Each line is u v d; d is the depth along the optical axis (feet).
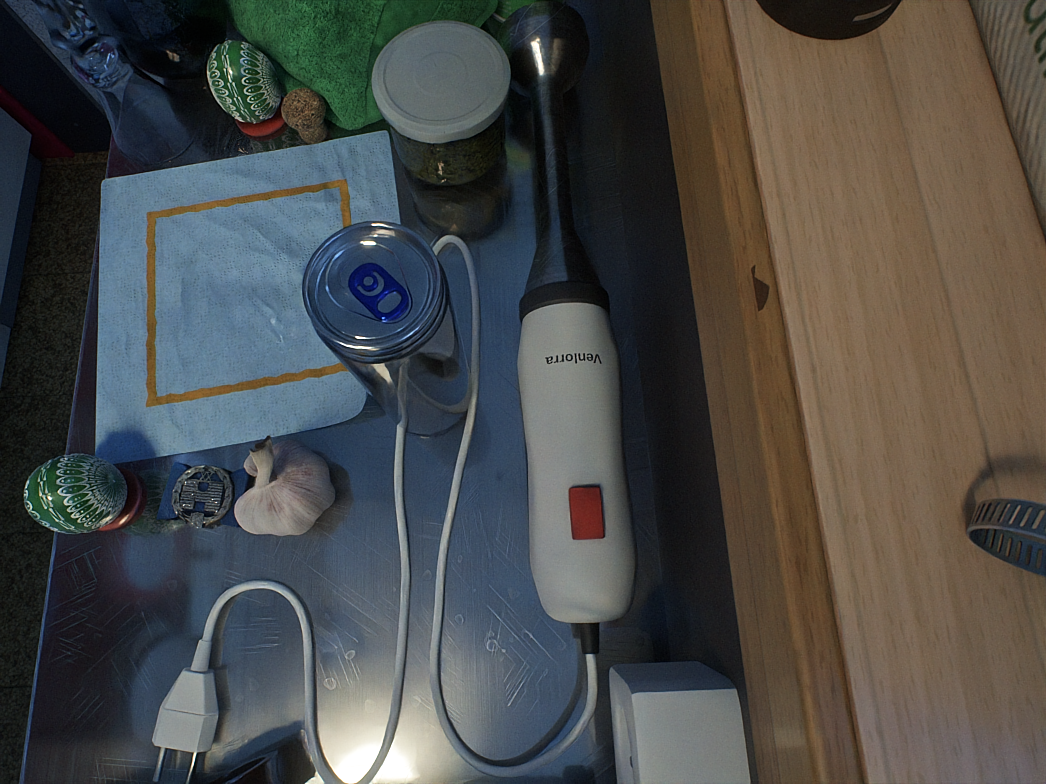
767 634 0.563
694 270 0.727
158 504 1.259
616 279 1.343
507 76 1.218
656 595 1.168
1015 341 0.563
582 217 1.386
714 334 0.669
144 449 1.288
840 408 0.555
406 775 1.106
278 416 1.293
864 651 0.501
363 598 1.192
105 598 1.214
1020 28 0.582
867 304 0.580
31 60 4.132
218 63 1.309
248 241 1.407
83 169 5.015
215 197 1.442
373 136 1.465
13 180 4.503
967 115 0.628
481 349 1.315
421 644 1.165
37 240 4.857
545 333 1.119
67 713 1.161
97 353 1.351
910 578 0.514
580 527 1.004
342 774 1.112
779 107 0.641
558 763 1.100
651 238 1.126
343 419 1.270
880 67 0.649
